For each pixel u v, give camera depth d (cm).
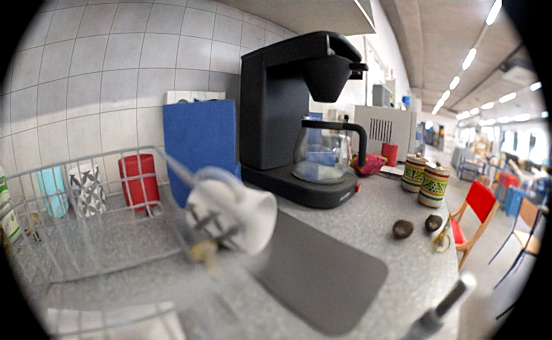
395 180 49.5
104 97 25.8
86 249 13.7
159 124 37.9
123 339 5.6
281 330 10.8
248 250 5.3
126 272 13.6
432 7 120.1
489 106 358.4
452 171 406.5
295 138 48.1
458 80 341.6
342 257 19.7
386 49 195.7
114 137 30.0
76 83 18.8
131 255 16.5
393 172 51.0
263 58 34.9
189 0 31.2
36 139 12.7
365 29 47.6
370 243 22.1
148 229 22.8
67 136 20.2
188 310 11.7
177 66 36.9
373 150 84.2
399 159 74.1
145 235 21.3
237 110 53.2
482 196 55.9
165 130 26.2
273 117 40.9
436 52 261.7
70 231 15.0
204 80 43.3
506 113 274.5
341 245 22.1
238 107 53.2
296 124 47.2
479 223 119.3
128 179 23.5
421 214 27.9
